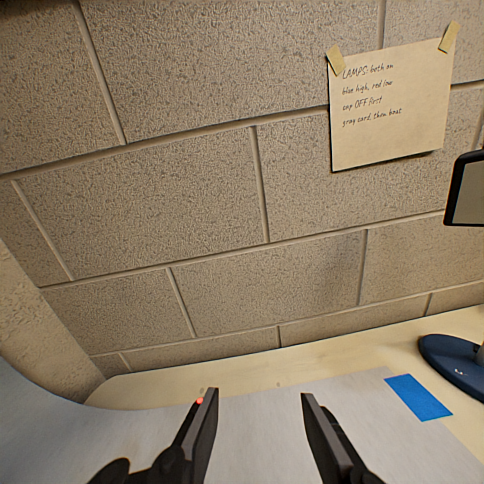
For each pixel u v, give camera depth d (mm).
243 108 178
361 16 154
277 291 267
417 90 177
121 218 212
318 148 196
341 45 162
